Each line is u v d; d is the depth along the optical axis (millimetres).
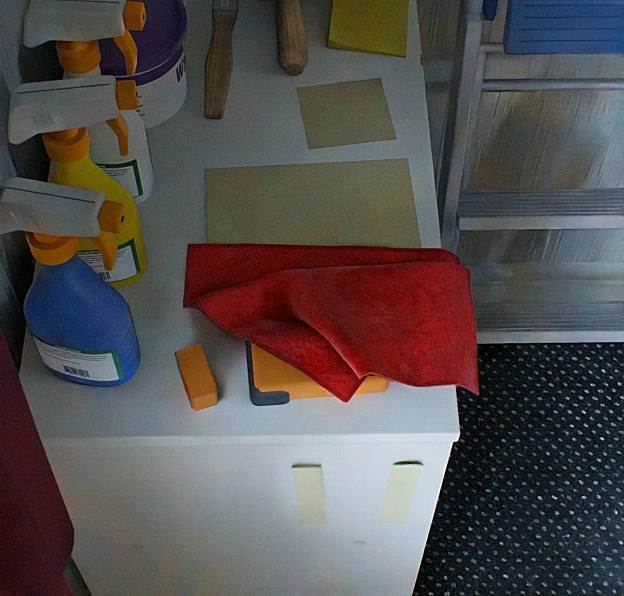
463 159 1294
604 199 1384
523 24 1177
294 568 1135
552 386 1747
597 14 1171
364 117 1050
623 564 1586
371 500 982
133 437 866
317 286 913
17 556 424
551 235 1655
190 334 918
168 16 999
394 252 960
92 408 880
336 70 1086
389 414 877
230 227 978
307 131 1040
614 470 1667
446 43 1318
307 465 909
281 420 874
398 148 1030
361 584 1182
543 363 1770
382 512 1001
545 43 1191
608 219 1349
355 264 951
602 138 1469
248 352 884
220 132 1041
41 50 1087
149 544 1069
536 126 1447
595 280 1741
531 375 1758
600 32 1185
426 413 877
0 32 933
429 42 1317
